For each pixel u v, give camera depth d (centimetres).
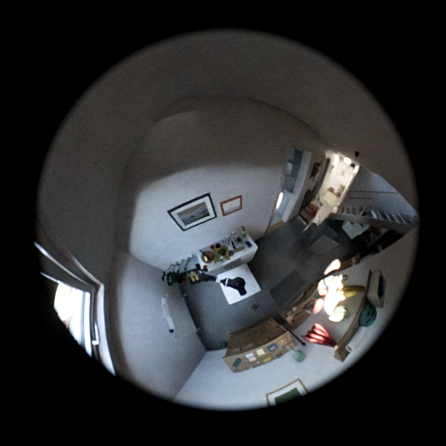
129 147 19.0
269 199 120.0
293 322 48.0
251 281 103.3
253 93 17.1
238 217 117.4
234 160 63.6
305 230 201.6
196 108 24.8
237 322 93.4
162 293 92.2
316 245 127.4
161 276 117.8
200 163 55.3
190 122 31.3
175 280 131.1
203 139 43.5
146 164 36.6
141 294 54.0
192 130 36.1
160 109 14.3
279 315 86.4
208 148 49.6
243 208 109.3
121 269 46.6
